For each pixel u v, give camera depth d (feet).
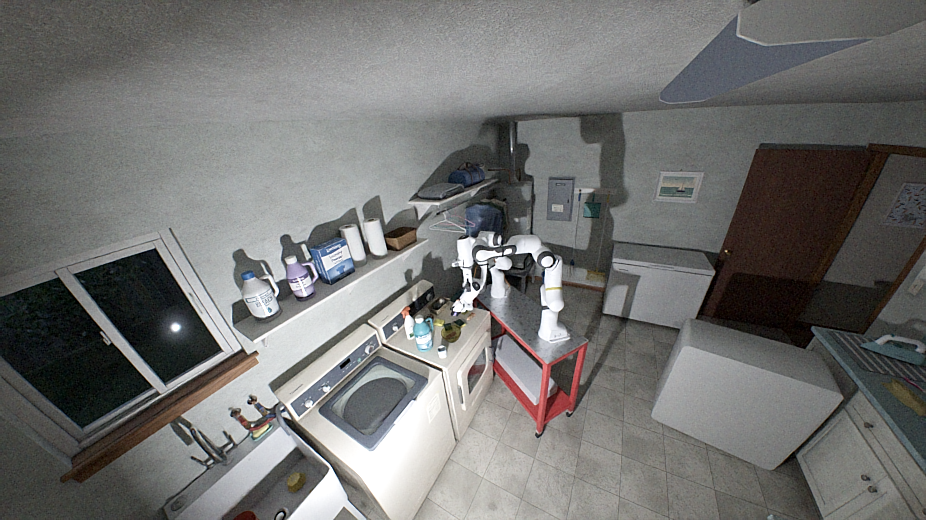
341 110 3.994
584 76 3.138
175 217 3.169
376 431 4.143
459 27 1.542
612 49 2.126
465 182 8.122
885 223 6.668
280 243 4.455
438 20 1.423
